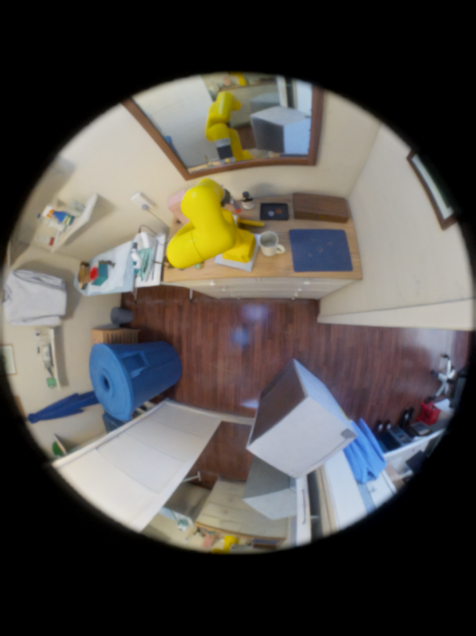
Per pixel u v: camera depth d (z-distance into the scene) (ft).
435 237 0.541
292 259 2.222
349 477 1.609
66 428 2.915
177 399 5.900
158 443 3.319
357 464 2.129
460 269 0.348
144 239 2.689
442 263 0.526
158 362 4.665
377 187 1.126
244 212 2.441
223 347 5.508
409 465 1.490
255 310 5.300
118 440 2.917
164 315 6.154
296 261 2.204
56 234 2.129
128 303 6.742
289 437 2.238
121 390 3.187
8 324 1.497
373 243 1.571
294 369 3.907
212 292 4.255
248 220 2.311
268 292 3.999
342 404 4.402
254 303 5.317
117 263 3.259
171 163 1.547
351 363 4.437
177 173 1.765
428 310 0.715
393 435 3.150
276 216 2.297
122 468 2.028
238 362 5.362
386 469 1.753
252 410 5.165
